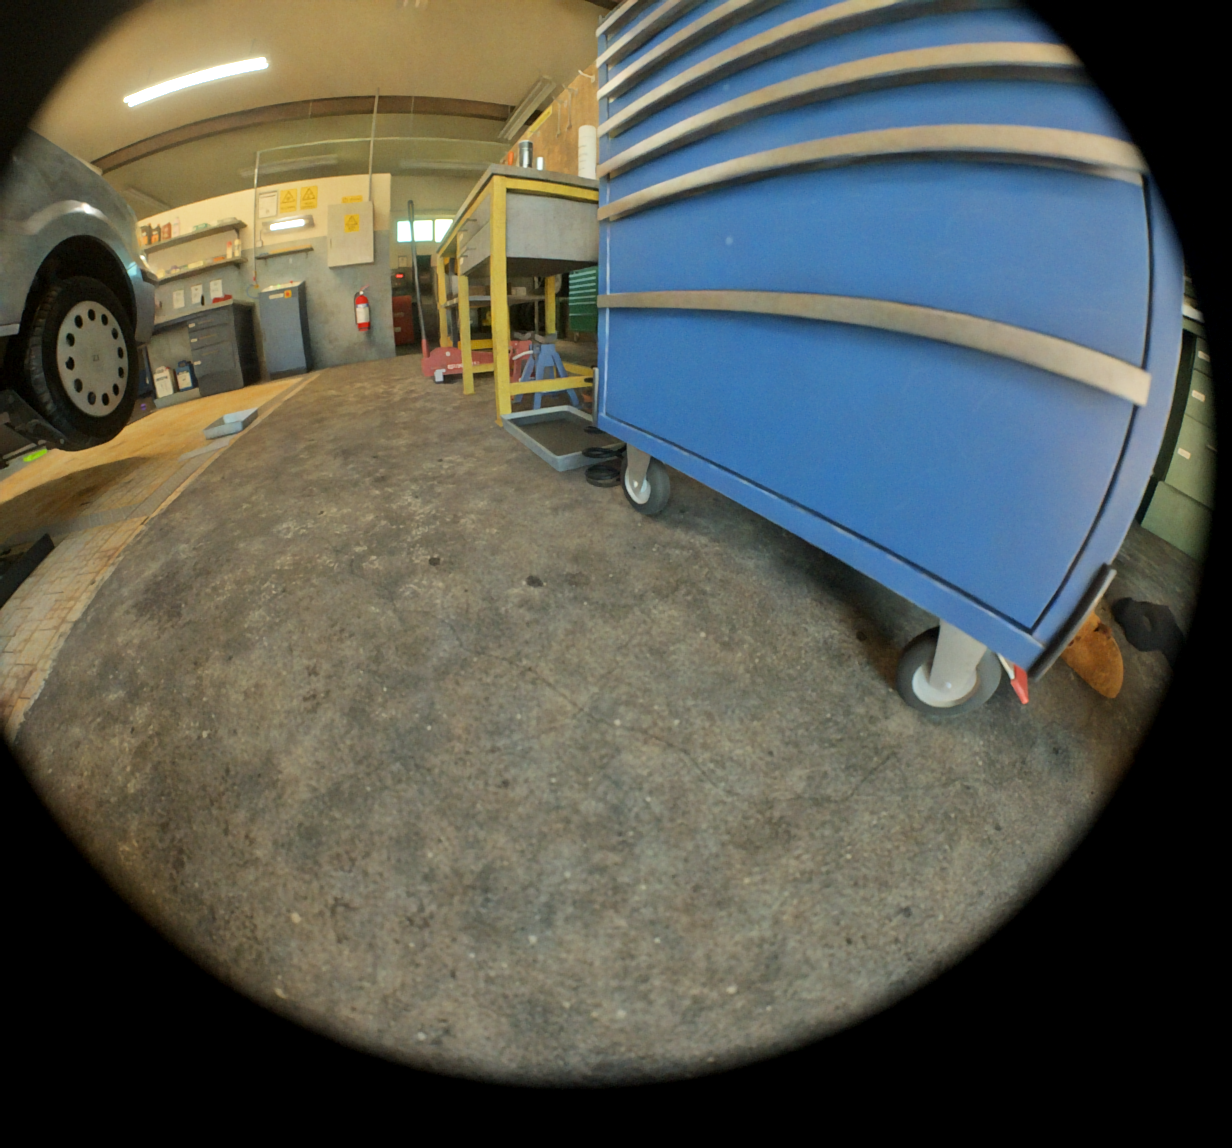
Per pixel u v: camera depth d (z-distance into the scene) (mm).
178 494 634
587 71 928
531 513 660
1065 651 151
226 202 2054
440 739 257
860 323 210
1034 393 110
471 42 1894
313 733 230
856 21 96
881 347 214
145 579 337
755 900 107
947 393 172
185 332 2299
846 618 373
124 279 578
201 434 1168
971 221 117
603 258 521
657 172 373
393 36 1561
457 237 1384
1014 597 124
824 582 446
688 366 419
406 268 5729
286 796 159
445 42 1825
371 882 116
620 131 404
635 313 486
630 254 464
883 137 135
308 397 1794
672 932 97
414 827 171
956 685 179
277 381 2648
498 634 395
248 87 1411
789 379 301
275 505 639
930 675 211
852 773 187
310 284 2933
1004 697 171
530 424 1157
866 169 171
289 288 2580
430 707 290
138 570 348
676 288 405
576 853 166
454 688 316
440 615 415
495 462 884
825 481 283
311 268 2875
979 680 162
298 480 760
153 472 752
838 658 318
